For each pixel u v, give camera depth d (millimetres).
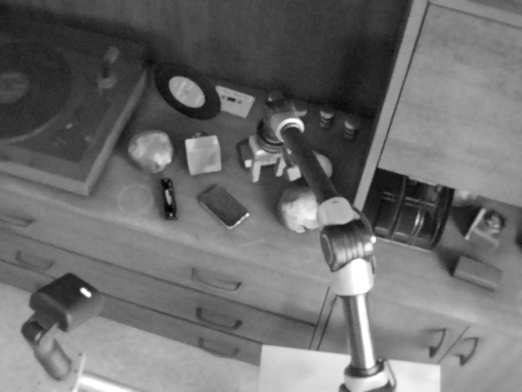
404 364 1323
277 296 1440
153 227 1359
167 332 1854
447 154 1050
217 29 1458
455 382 1555
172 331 1834
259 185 1429
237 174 1443
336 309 1407
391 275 1323
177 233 1354
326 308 1425
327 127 1514
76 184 1340
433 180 1115
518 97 905
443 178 1102
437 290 1308
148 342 1986
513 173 1038
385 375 950
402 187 1331
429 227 1390
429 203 1418
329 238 892
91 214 1379
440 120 992
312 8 1331
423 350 1453
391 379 1305
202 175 1437
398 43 1059
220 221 1368
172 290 1588
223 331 1726
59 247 1601
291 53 1454
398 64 925
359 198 1220
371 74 1433
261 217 1385
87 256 1592
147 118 1519
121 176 1425
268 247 1346
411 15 848
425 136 1032
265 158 1218
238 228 1367
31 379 1897
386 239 1360
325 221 922
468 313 1283
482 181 1077
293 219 1339
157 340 1991
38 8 1565
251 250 1340
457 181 1097
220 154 1471
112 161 1447
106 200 1389
